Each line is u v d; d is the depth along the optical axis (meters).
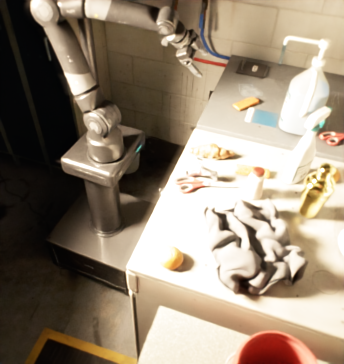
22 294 1.944
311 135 1.113
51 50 1.816
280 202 1.171
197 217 1.112
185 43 1.230
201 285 0.949
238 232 1.013
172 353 0.901
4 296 1.931
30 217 2.318
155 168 2.692
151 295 1.047
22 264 2.074
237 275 0.923
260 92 1.649
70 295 1.951
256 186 1.132
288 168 1.193
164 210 1.127
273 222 1.051
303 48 1.858
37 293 1.952
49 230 2.251
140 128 2.601
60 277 2.025
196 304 0.994
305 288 0.955
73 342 1.773
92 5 1.146
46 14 1.164
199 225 1.090
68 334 1.804
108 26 2.132
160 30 1.174
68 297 1.943
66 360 1.715
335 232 1.092
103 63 2.234
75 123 2.120
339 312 0.911
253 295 0.935
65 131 2.196
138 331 1.280
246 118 1.498
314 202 1.053
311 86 1.244
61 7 1.157
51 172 2.553
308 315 0.902
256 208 1.108
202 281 0.957
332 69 1.883
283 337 0.752
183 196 1.172
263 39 1.892
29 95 2.085
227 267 0.931
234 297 0.929
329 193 1.020
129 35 2.127
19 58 1.920
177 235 1.061
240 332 1.024
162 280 0.963
